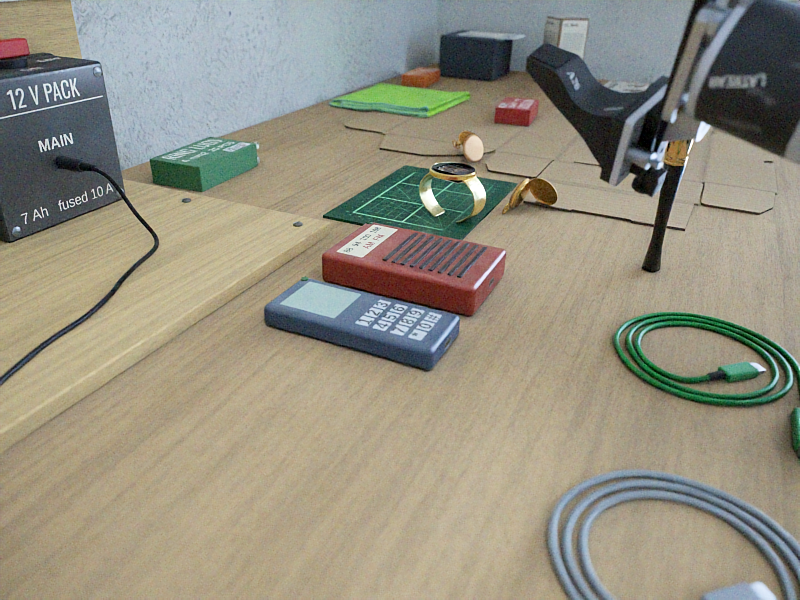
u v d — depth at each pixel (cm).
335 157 77.2
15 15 53.6
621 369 39.6
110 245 50.6
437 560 26.9
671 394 37.5
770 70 25.9
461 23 138.6
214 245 51.1
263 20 88.3
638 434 34.3
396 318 41.1
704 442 33.9
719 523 29.1
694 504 29.7
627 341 41.8
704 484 30.7
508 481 31.0
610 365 39.9
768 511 29.8
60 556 26.6
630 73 128.9
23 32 54.5
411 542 27.7
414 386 37.5
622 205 64.3
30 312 41.3
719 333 43.6
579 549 27.3
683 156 47.0
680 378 38.4
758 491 30.9
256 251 50.3
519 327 43.7
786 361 40.9
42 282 44.9
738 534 28.6
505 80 125.2
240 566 26.4
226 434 33.4
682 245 56.7
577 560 27.1
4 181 48.6
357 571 26.3
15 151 48.9
